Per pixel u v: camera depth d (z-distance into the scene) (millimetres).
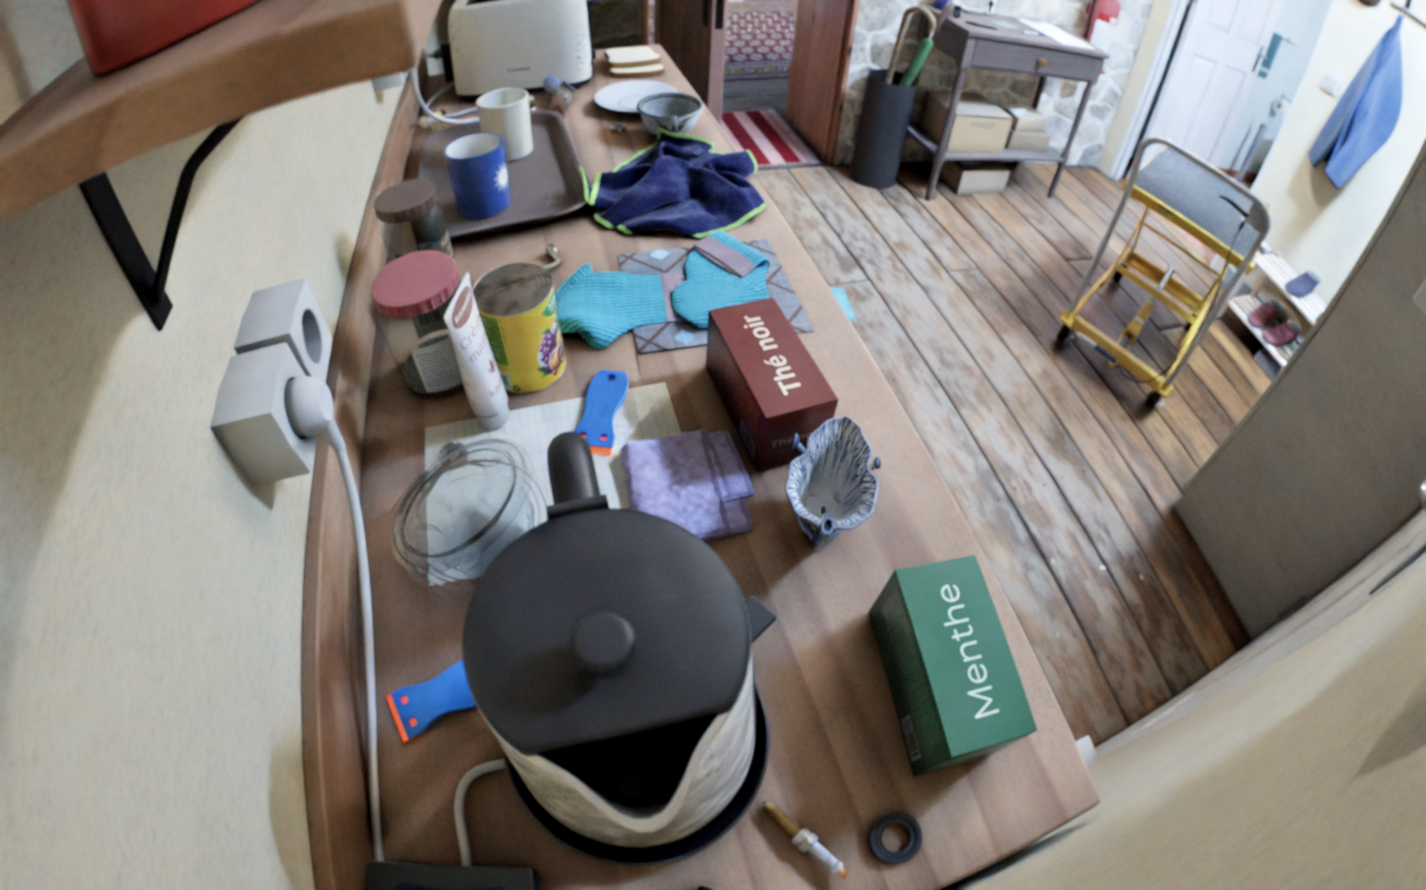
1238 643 1299
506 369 586
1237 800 202
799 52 2652
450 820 365
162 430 256
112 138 108
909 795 392
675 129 907
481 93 1058
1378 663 220
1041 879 280
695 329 674
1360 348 915
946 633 396
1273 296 2108
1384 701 163
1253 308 2141
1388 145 1329
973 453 1684
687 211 799
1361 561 932
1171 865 179
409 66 132
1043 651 1319
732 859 363
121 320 225
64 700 141
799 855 366
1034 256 2333
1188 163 1736
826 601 489
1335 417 1010
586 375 630
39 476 156
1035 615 1379
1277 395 1176
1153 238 2570
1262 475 1251
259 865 228
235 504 324
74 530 173
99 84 116
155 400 252
